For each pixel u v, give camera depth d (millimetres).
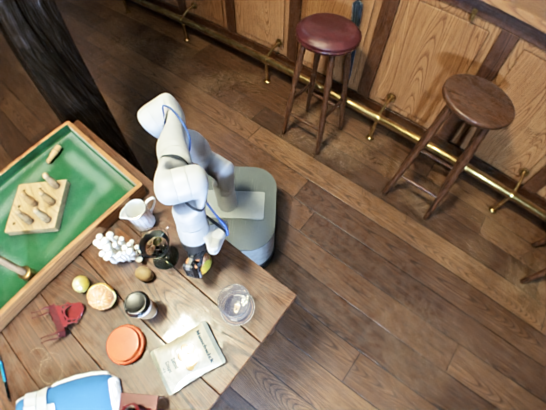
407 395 1330
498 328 1485
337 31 1451
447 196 1892
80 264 869
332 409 1299
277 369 1380
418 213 1823
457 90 1269
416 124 1979
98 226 888
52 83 1004
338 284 1591
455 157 1765
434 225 1785
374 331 1477
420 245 1717
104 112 1258
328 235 1731
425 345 1445
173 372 713
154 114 769
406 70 1761
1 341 740
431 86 1729
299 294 1559
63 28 927
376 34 1715
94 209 943
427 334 1472
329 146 2065
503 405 1293
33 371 711
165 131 687
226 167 1169
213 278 866
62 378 711
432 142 1990
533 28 1181
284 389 1337
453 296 1572
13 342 743
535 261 1680
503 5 1147
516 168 1714
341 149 2055
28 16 810
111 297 788
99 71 2414
